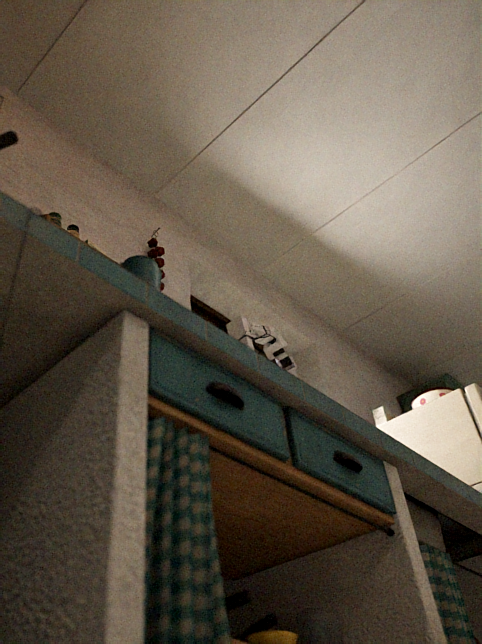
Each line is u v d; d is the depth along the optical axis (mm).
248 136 2466
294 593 1547
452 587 1425
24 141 2201
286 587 1573
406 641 1288
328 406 1389
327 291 3177
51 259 990
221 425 1118
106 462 895
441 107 2392
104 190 2416
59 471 990
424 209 2776
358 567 1447
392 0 2079
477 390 2437
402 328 3415
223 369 1211
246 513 1364
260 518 1387
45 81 2274
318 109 2389
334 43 2186
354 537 1483
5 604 928
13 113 2244
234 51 2209
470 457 2333
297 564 1579
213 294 2829
